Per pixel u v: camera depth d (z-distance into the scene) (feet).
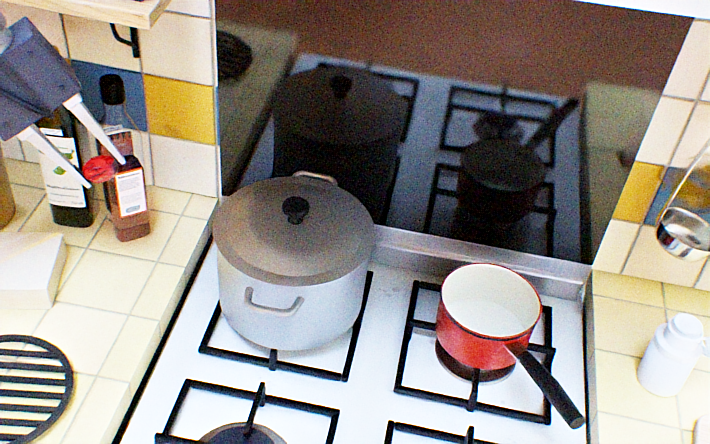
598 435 3.645
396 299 4.293
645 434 3.667
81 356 3.705
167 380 3.815
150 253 4.191
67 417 3.480
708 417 3.683
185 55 3.947
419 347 4.077
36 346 3.726
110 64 4.063
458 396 3.887
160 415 3.680
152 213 4.403
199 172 4.416
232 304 3.758
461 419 3.797
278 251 3.582
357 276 3.689
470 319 4.031
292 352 3.988
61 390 3.572
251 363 3.921
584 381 4.112
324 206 3.812
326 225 3.718
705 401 3.827
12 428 3.427
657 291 4.305
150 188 4.544
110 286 4.011
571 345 4.174
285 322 3.670
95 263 4.111
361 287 3.823
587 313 4.289
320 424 3.713
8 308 3.859
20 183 4.484
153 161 4.424
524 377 4.002
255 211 3.749
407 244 4.385
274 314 3.450
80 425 3.458
